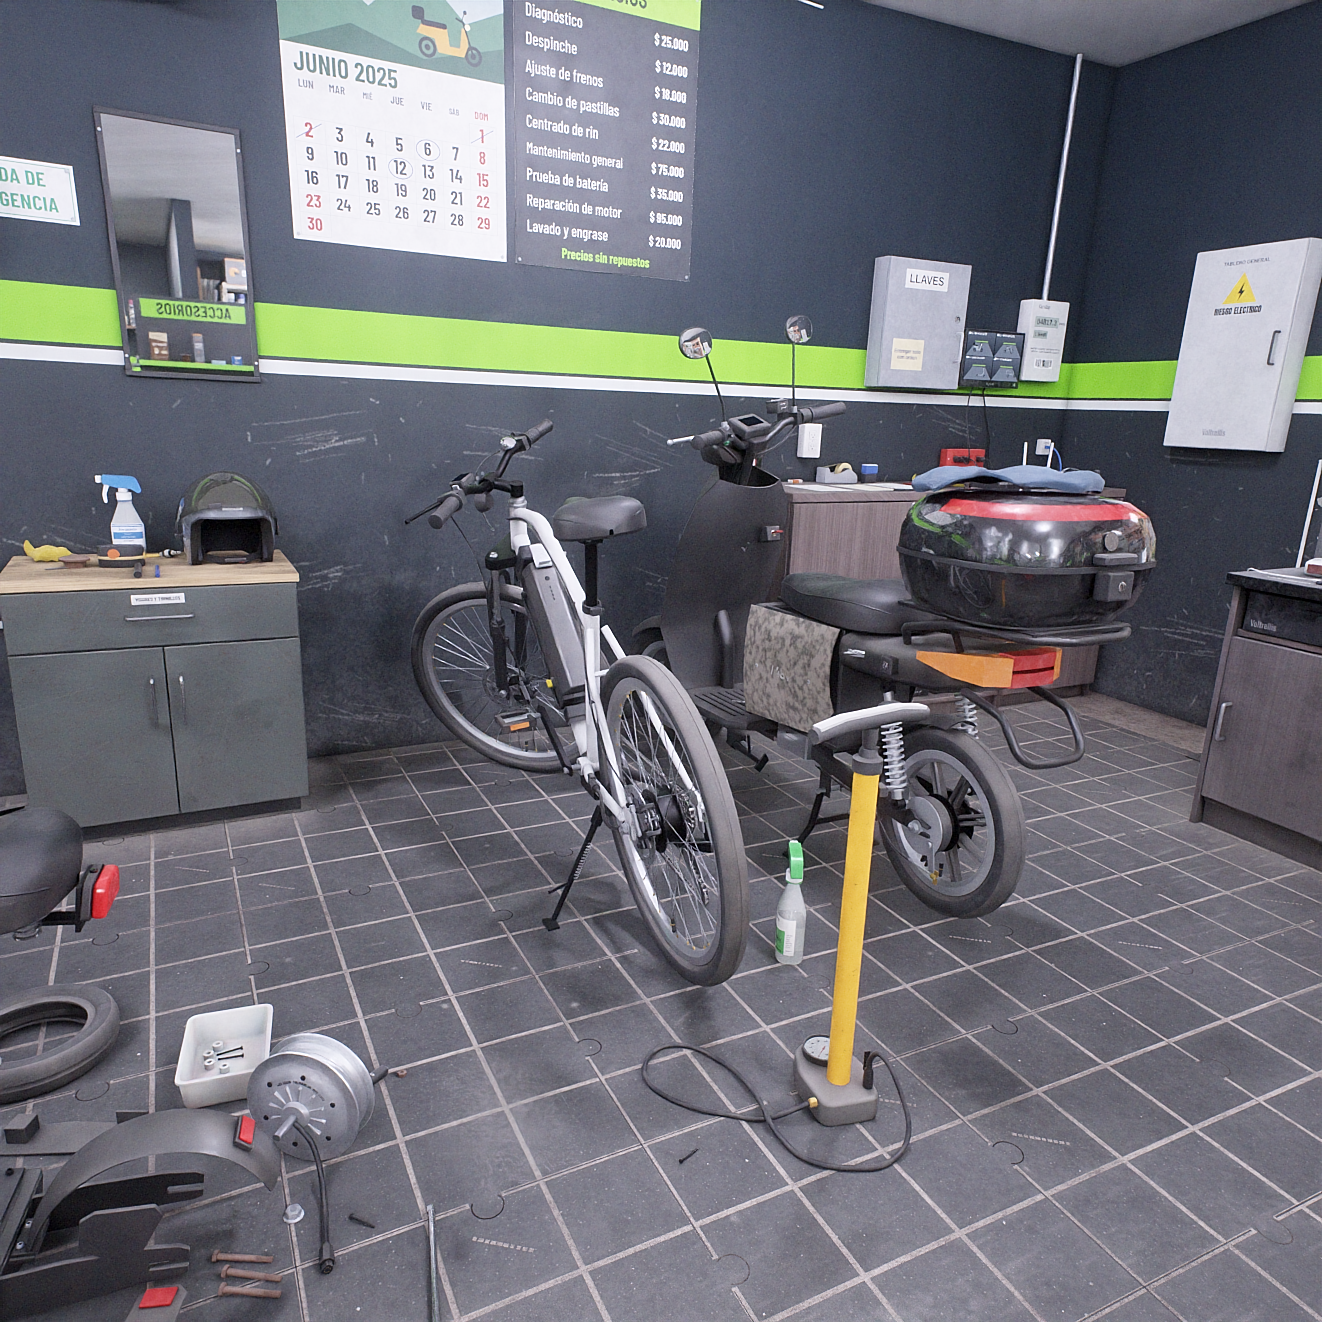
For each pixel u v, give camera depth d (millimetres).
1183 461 3682
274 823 2575
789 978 1964
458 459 3015
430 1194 1408
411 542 3013
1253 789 2647
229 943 2017
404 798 2762
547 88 2866
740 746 2575
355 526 2925
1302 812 2539
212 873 2302
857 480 3730
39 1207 1240
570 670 2260
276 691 2517
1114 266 3873
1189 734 3608
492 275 2926
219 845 2442
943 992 1940
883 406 3699
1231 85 3427
